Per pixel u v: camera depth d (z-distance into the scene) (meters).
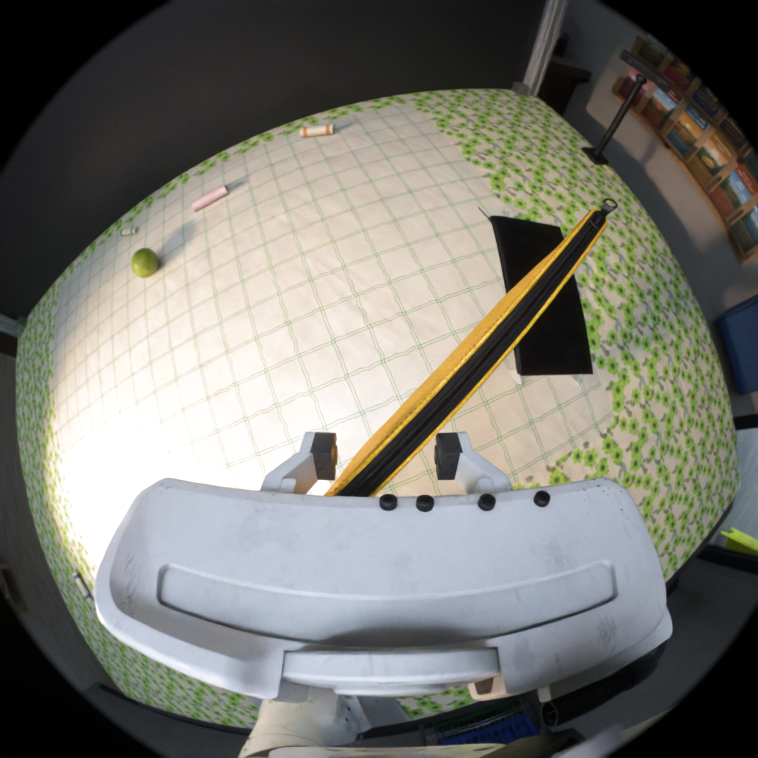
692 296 0.449
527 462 0.408
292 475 0.123
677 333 0.435
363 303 0.454
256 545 0.082
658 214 0.749
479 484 0.115
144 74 0.222
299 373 0.439
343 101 0.539
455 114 0.540
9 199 0.182
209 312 0.461
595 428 0.412
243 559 0.077
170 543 0.076
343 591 0.071
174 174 0.524
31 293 0.460
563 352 0.423
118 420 0.434
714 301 0.637
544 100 0.799
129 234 0.500
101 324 0.472
